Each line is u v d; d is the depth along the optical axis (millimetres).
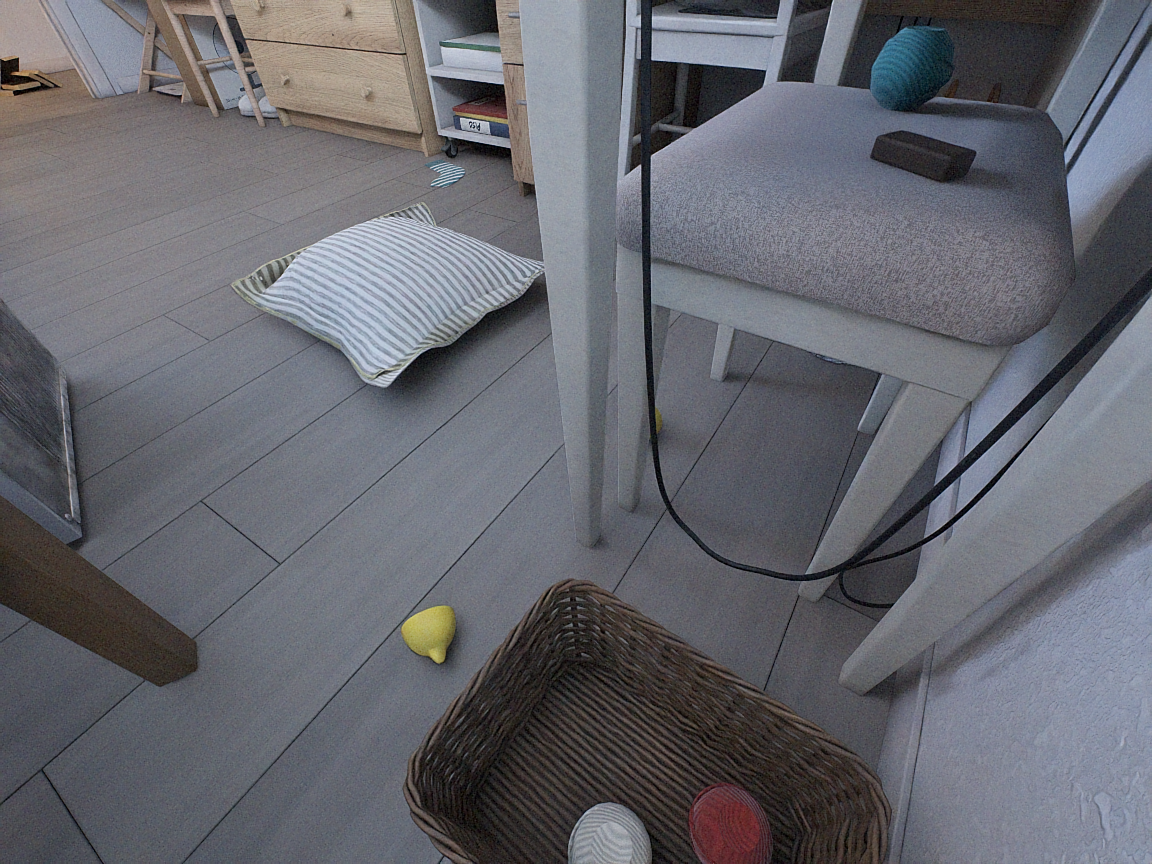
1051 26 1134
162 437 830
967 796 339
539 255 1260
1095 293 486
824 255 344
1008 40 1184
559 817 458
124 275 1235
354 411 865
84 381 940
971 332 324
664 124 1325
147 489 752
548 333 1019
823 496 719
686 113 1565
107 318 1095
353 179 1677
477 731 434
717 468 760
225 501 733
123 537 692
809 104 508
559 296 401
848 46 804
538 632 472
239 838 458
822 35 1127
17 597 404
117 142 2061
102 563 664
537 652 482
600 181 336
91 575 454
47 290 1191
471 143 1930
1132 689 246
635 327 490
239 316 1089
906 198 338
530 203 1498
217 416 864
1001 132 435
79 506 732
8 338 784
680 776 484
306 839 457
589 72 283
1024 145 414
